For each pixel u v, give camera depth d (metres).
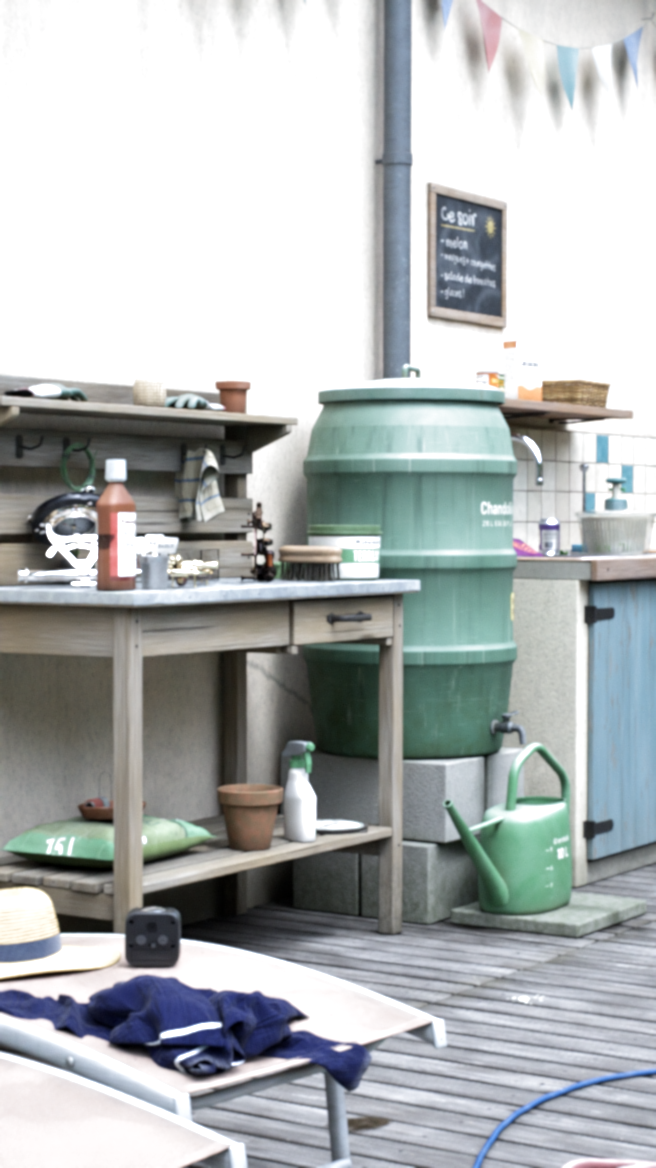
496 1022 4.345
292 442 5.786
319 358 5.888
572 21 7.118
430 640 5.408
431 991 4.646
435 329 6.409
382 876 5.257
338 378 5.970
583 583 5.918
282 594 4.760
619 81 7.424
